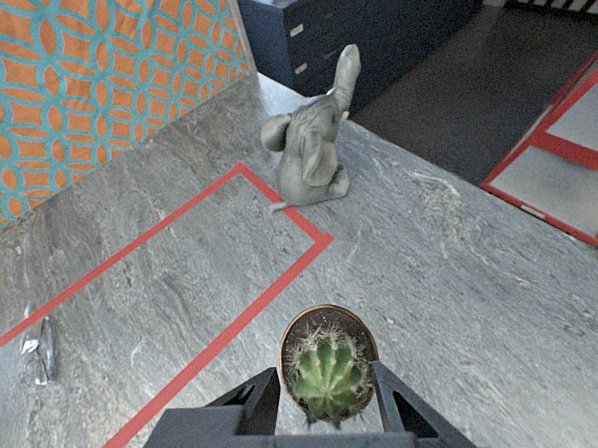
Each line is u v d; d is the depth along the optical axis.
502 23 2.358
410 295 0.414
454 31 2.217
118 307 0.474
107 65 0.583
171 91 0.719
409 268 0.438
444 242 0.454
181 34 0.650
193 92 0.767
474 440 0.314
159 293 0.478
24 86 0.511
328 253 0.473
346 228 0.496
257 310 0.435
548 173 1.207
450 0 1.812
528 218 0.456
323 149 0.401
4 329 0.483
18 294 0.520
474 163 1.556
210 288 0.469
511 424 0.317
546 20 2.283
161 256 0.521
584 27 2.146
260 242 0.506
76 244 0.570
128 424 0.373
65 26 0.500
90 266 0.533
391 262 0.448
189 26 0.651
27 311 0.496
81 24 0.514
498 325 0.375
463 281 0.414
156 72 0.663
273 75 1.280
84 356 0.435
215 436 0.069
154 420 0.371
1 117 0.515
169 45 0.646
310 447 0.063
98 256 0.543
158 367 0.409
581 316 0.366
